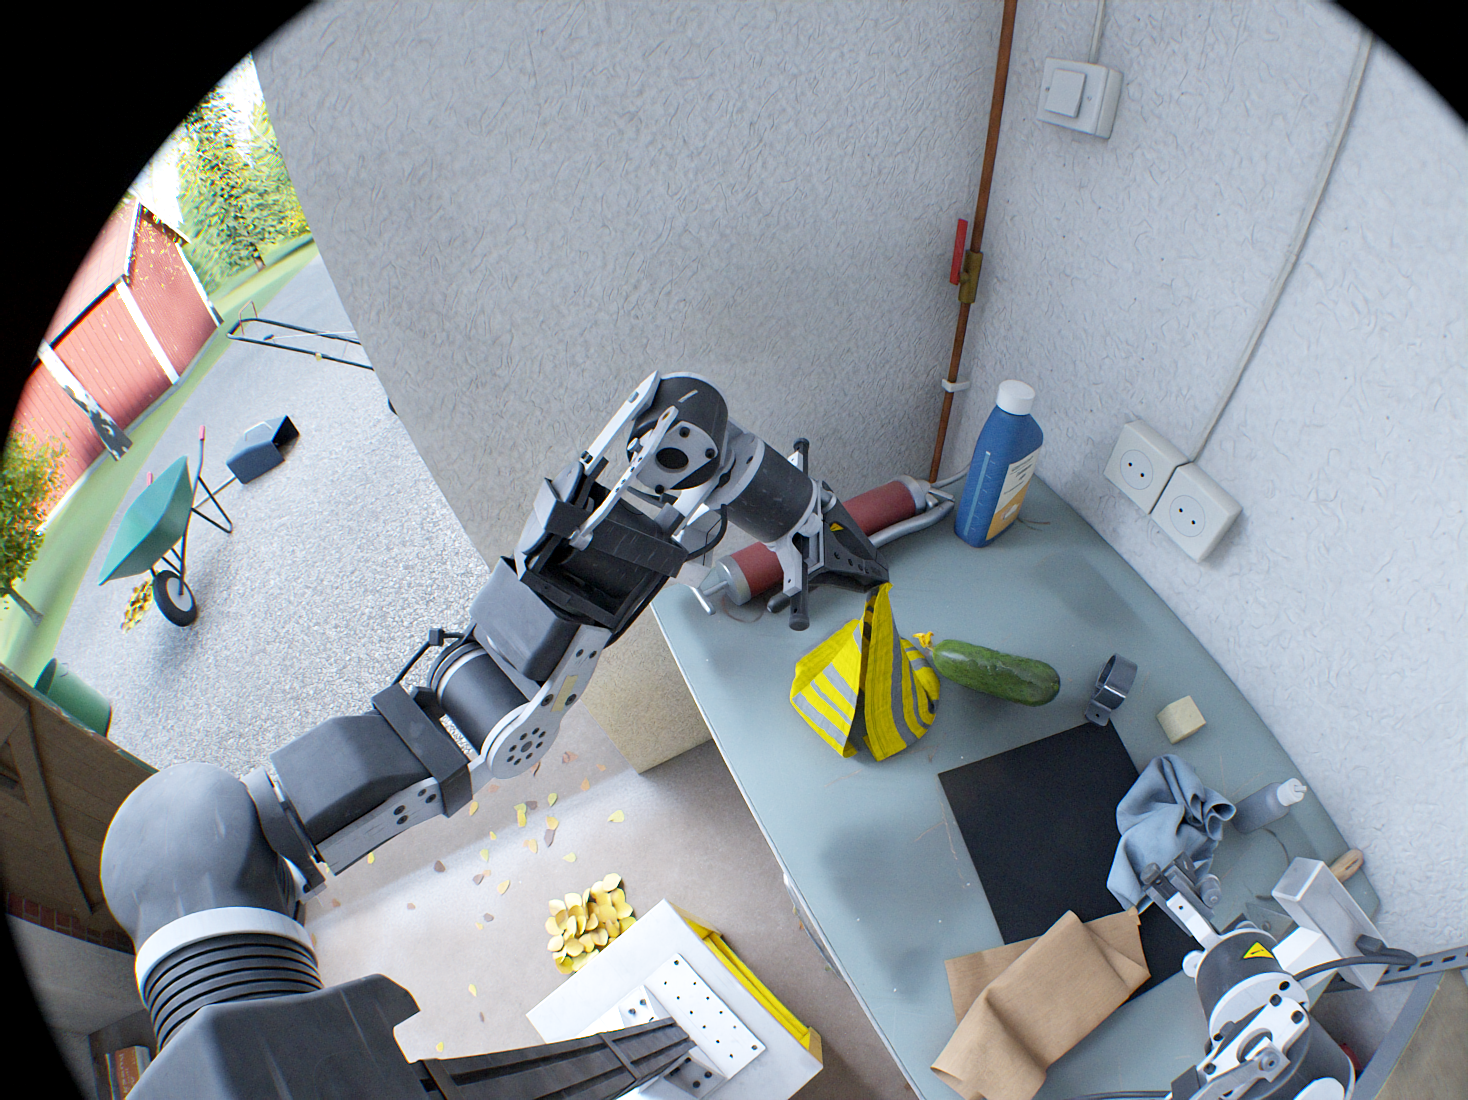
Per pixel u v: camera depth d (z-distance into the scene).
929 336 0.770
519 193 0.358
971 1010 0.419
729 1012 0.734
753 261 0.551
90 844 0.613
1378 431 0.314
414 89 0.213
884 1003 0.436
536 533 0.279
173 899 0.122
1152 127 0.324
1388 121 0.132
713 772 1.436
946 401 0.837
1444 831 0.352
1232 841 0.502
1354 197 0.209
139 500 1.486
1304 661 0.495
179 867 0.132
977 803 0.528
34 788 0.398
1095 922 0.461
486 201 0.346
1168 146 0.326
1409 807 0.396
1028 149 0.463
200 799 0.157
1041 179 0.481
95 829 0.614
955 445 0.937
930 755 0.556
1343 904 0.185
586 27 0.242
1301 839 0.497
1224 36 0.187
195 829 0.147
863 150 0.472
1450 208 0.138
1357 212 0.216
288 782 0.201
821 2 0.292
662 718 1.276
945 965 0.452
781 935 1.231
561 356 0.533
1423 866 0.383
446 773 0.276
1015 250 0.588
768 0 0.276
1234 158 0.280
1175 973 0.433
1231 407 0.453
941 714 0.580
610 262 0.472
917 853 0.506
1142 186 0.384
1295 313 0.331
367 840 0.237
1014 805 0.527
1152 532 0.641
